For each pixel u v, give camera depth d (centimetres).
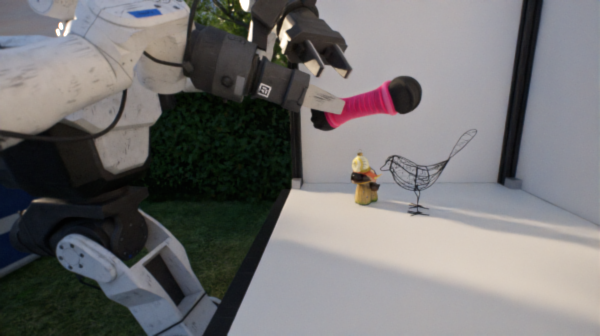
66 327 139.1
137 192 61.9
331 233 51.2
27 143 45.3
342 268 40.4
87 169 48.8
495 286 35.5
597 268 38.4
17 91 20.1
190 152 285.8
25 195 187.7
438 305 32.6
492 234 48.7
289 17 41.6
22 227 57.0
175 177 287.9
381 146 78.2
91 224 56.9
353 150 79.3
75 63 23.6
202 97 261.5
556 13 59.6
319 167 81.7
